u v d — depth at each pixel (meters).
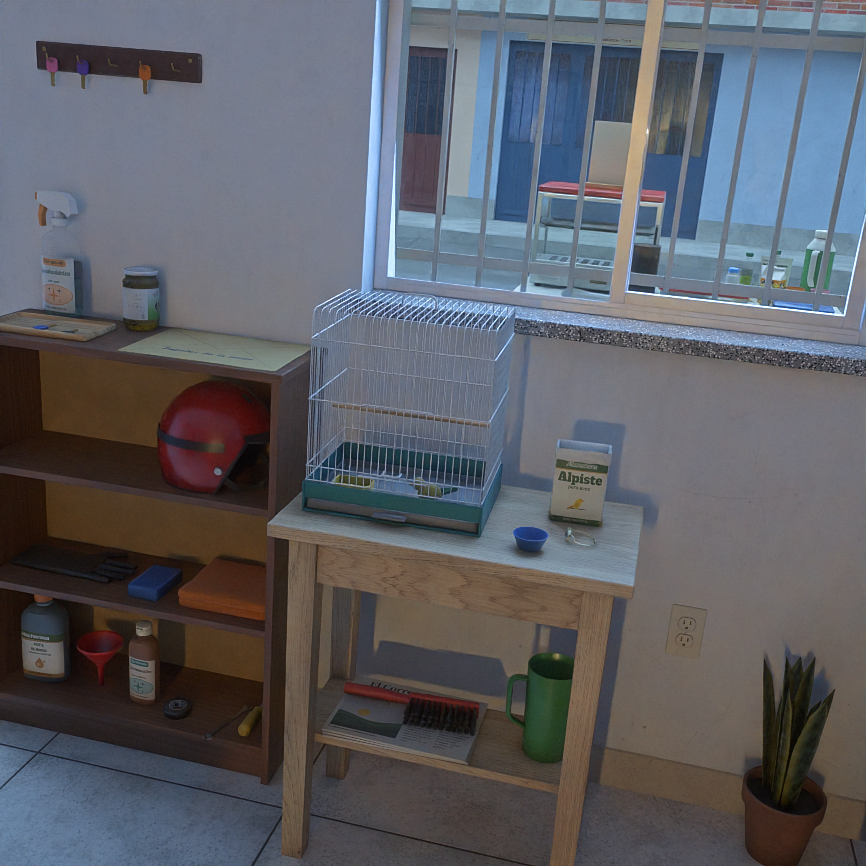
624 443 2.005
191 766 2.174
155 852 1.925
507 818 2.092
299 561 1.747
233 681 2.345
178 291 2.140
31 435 2.253
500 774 1.831
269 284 2.087
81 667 2.355
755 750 2.124
